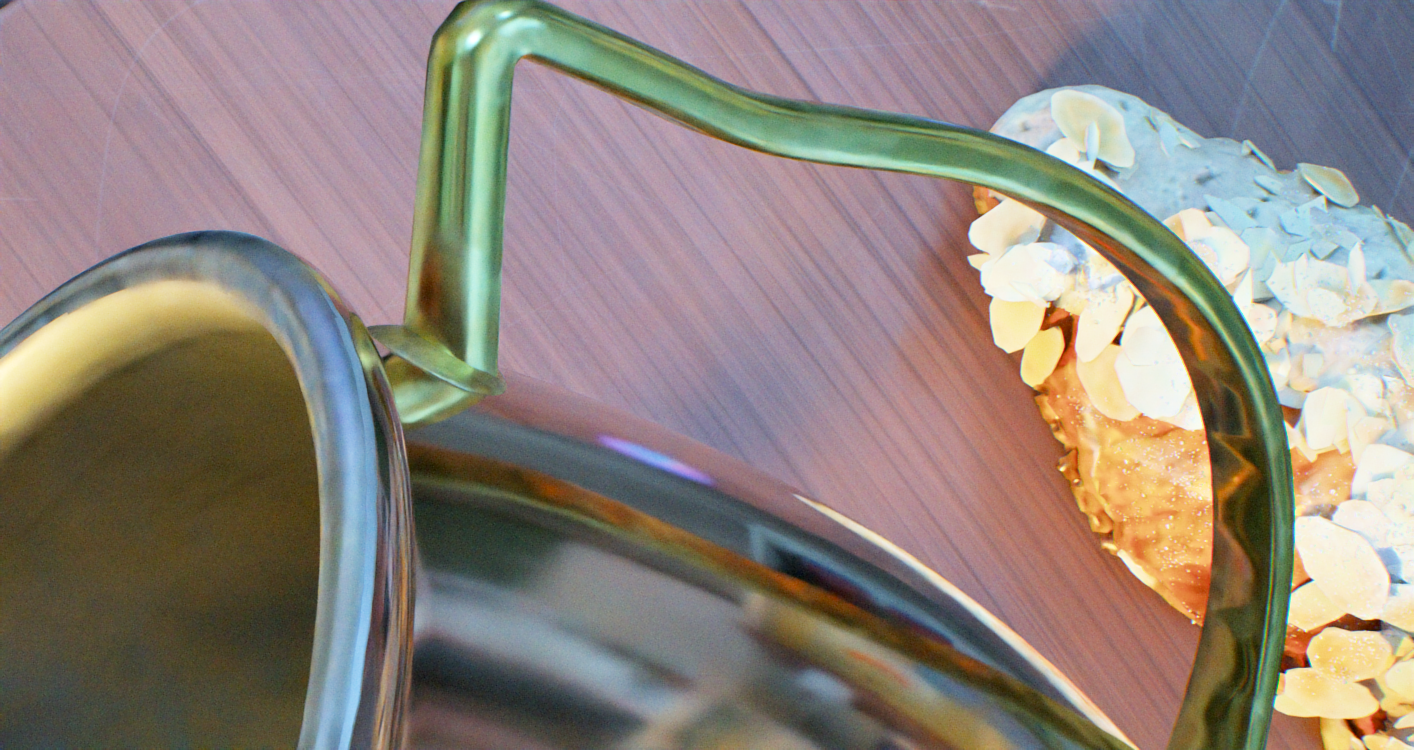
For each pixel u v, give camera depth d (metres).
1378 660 0.395
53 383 0.133
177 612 0.155
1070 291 0.423
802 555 0.105
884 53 0.456
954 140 0.114
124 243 0.442
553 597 0.093
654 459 0.107
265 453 0.142
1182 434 0.407
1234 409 0.127
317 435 0.093
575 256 0.448
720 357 0.449
